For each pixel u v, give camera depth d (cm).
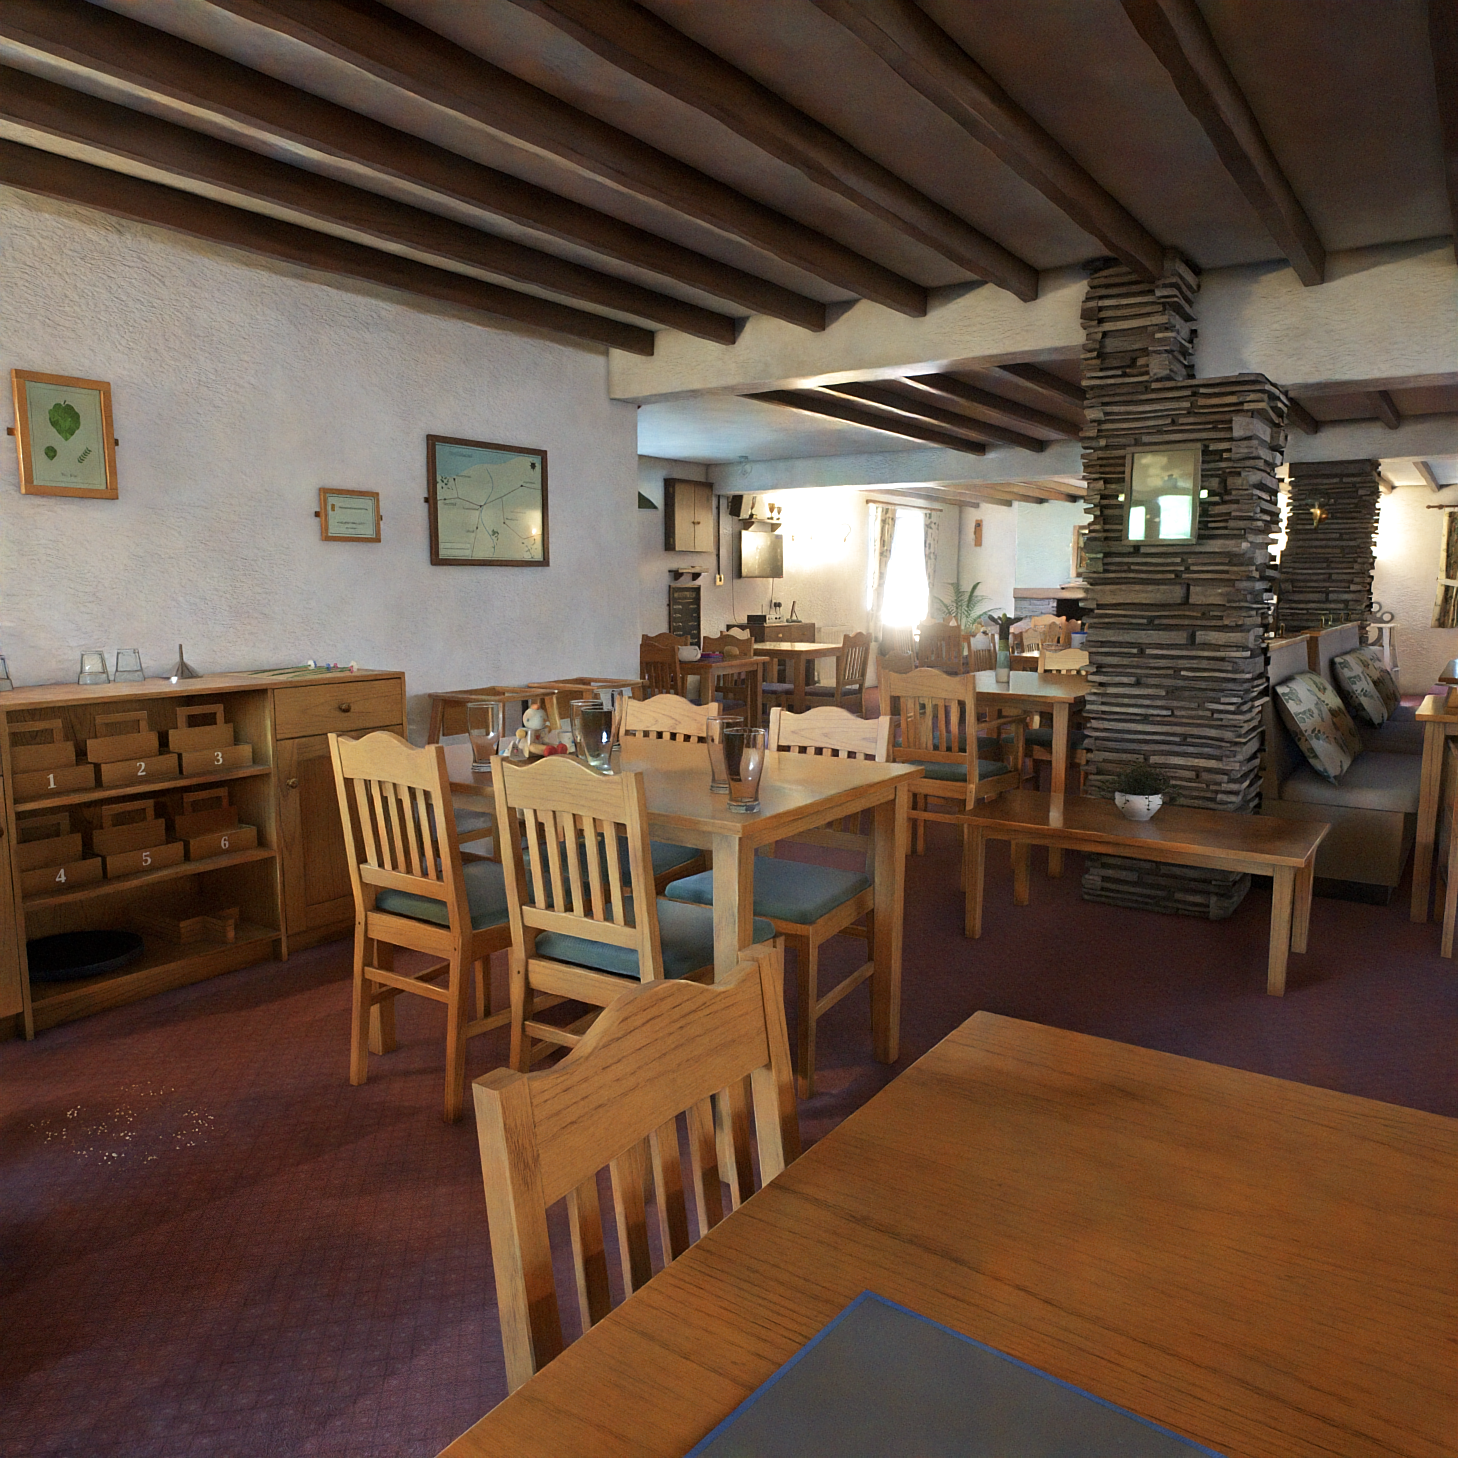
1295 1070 272.5
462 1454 56.9
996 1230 76.6
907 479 870.4
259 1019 302.9
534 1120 78.0
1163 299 377.6
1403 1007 313.1
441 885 242.6
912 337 434.2
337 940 369.6
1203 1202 80.1
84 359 329.9
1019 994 322.4
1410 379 379.2
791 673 1039.5
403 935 254.0
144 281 342.5
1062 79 250.2
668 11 220.7
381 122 274.0
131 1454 151.9
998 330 414.9
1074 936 375.2
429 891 245.5
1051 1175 83.7
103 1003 308.1
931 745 433.7
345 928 372.8
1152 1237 75.8
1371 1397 60.9
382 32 218.8
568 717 492.7
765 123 255.4
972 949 361.8
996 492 1228.3
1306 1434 58.3
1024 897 409.7
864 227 354.4
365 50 216.0
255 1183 220.5
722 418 700.4
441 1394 163.3
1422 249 365.5
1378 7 218.9
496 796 220.7
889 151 291.7
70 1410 159.9
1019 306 409.5
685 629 966.1
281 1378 166.5
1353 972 341.3
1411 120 271.4
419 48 226.5
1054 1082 99.3
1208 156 295.4
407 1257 196.5
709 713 316.6
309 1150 233.3
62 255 322.9
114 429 338.6
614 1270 192.8
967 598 1442.3
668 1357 64.0
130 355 340.9
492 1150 75.9
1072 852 492.3
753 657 658.3
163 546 353.9
